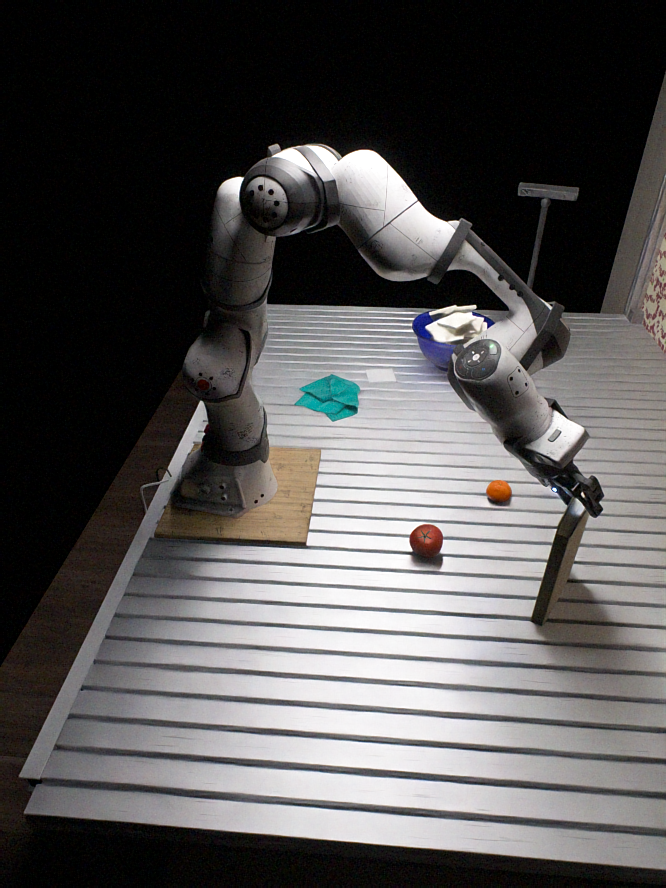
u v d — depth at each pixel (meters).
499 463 1.405
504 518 1.256
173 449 2.811
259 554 1.178
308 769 0.860
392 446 1.460
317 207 0.843
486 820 0.806
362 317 2.057
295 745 0.876
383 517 1.262
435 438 1.485
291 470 1.366
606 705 0.923
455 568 1.146
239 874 1.243
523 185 1.834
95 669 0.977
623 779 0.836
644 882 0.764
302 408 1.597
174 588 1.110
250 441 1.190
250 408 1.143
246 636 1.026
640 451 1.449
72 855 0.892
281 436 1.495
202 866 1.255
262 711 0.918
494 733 0.889
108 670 0.975
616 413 1.571
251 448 1.198
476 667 0.977
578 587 1.108
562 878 0.801
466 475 1.370
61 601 2.103
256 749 0.871
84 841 0.870
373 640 1.019
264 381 1.711
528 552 1.179
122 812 0.805
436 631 1.033
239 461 1.201
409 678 0.961
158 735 0.889
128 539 2.343
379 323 2.015
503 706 0.923
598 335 1.935
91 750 0.881
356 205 0.839
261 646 1.012
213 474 1.226
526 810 0.804
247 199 0.840
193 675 0.967
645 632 1.029
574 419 1.550
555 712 0.915
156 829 0.799
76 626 2.019
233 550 1.186
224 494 1.240
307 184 0.825
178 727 0.911
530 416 0.848
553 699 0.932
